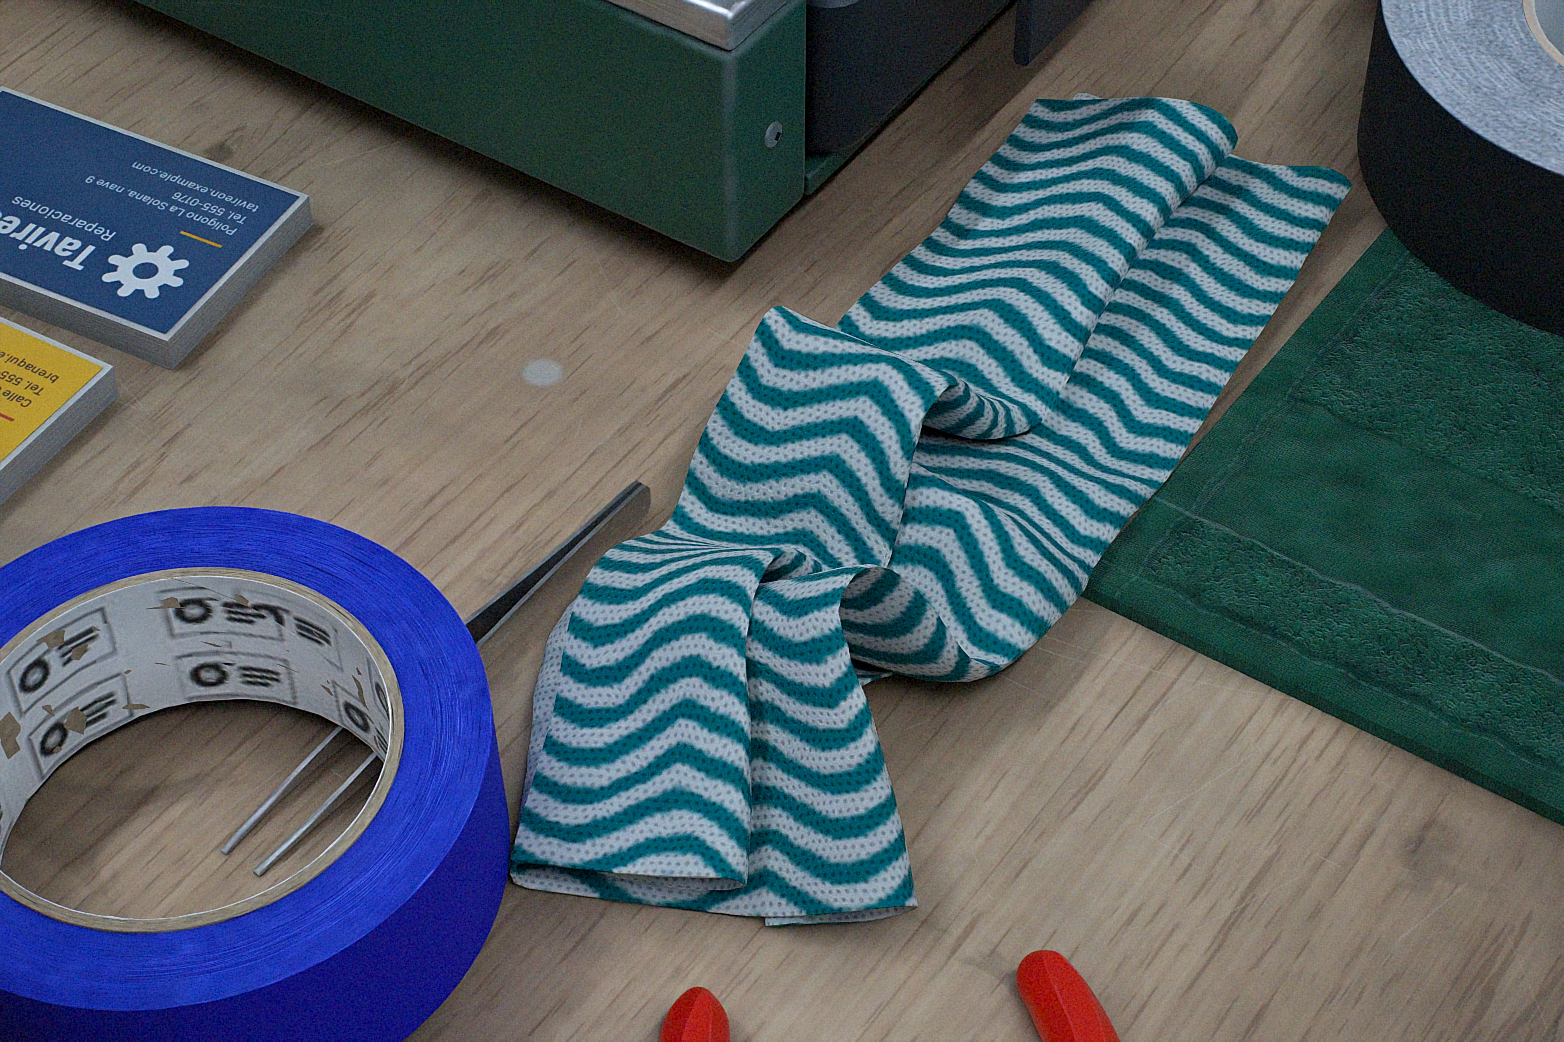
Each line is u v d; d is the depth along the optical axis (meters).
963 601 0.659
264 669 0.645
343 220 0.763
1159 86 0.799
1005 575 0.658
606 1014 0.607
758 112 0.713
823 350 0.676
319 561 0.628
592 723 0.636
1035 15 0.737
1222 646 0.667
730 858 0.615
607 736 0.634
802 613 0.620
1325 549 0.686
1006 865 0.632
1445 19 0.742
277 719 0.657
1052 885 0.629
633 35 0.705
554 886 0.626
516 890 0.627
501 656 0.669
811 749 0.621
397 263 0.753
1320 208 0.755
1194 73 0.803
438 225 0.762
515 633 0.670
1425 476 0.701
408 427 0.715
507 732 0.655
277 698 0.651
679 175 0.724
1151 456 0.703
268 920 0.575
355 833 0.586
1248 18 0.818
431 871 0.580
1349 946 0.619
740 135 0.710
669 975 0.614
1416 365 0.725
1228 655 0.666
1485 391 0.719
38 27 0.814
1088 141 0.765
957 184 0.773
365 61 0.762
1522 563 0.683
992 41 0.811
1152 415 0.711
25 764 0.633
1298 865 0.632
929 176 0.775
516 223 0.763
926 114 0.791
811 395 0.675
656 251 0.756
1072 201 0.748
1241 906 0.626
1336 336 0.731
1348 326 0.734
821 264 0.753
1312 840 0.637
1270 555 0.684
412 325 0.738
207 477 0.704
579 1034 0.604
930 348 0.721
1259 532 0.689
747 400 0.680
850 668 0.616
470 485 0.703
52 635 0.622
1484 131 0.714
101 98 0.794
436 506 0.699
